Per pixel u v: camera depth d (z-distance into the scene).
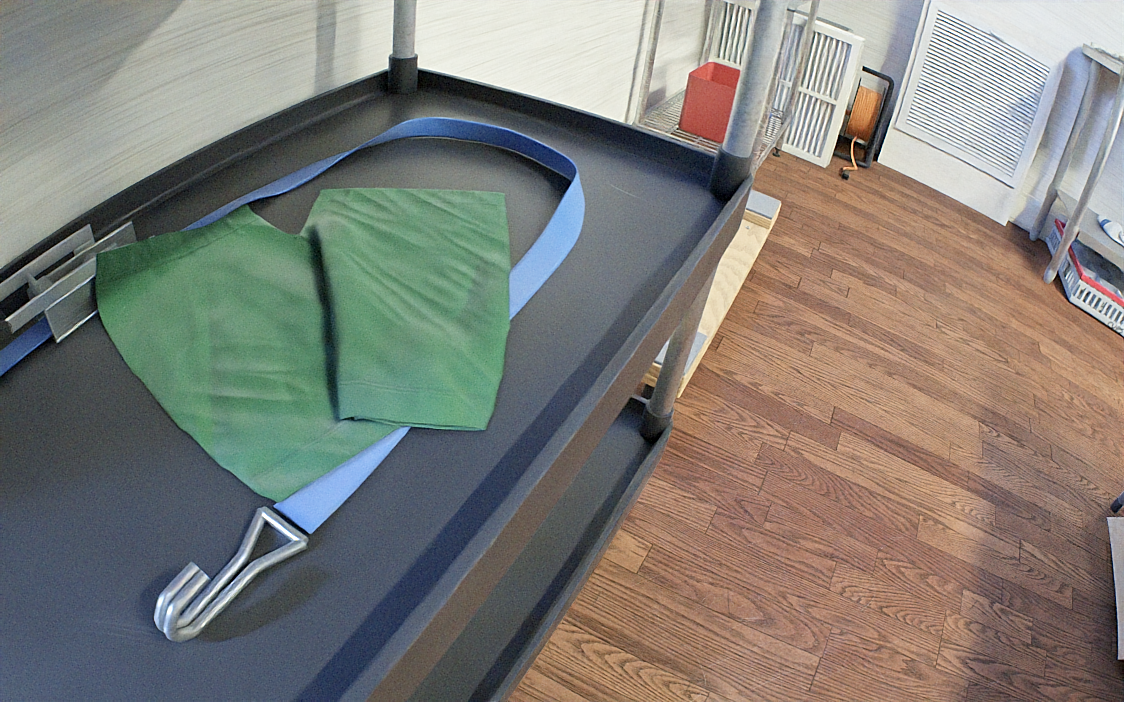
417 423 0.342
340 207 0.501
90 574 0.245
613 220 0.528
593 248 0.492
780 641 0.777
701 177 0.612
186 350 0.364
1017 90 1.678
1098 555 0.869
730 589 0.839
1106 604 0.779
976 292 1.546
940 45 1.793
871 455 1.049
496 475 0.327
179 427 0.323
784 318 1.324
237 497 0.296
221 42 0.535
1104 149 1.329
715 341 1.240
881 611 0.811
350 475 0.315
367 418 0.334
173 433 0.319
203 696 0.216
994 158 1.889
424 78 0.714
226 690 0.221
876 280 1.499
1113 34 1.347
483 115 0.673
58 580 0.237
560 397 0.373
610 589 0.829
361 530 0.293
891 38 1.954
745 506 0.950
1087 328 1.524
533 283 0.449
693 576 0.853
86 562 0.249
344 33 0.681
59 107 0.404
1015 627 0.770
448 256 0.462
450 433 0.345
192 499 0.290
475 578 0.271
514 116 0.678
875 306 1.408
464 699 0.541
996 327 1.426
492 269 0.454
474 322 0.409
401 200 0.516
